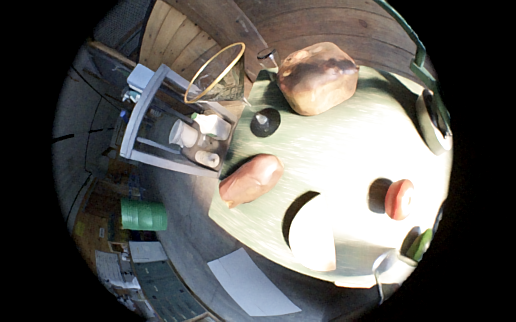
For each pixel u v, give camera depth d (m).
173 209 1.441
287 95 0.182
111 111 3.504
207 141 0.898
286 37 0.357
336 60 0.117
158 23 0.240
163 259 1.141
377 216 0.092
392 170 0.095
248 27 0.335
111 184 2.387
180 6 0.170
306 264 0.111
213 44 0.486
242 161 0.272
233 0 0.194
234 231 0.227
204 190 1.131
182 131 0.976
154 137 3.983
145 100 0.334
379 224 0.083
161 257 1.157
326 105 0.180
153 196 2.260
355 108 0.161
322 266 0.095
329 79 0.127
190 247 1.030
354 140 0.153
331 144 0.177
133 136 0.323
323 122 0.195
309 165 0.190
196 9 0.216
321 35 0.270
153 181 2.479
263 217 0.205
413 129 0.065
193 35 0.406
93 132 1.811
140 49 0.416
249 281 0.563
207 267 0.812
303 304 0.259
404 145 0.082
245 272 0.617
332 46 0.120
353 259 0.084
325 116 0.195
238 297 0.508
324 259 0.100
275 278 0.498
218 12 0.252
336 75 0.121
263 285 0.499
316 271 0.111
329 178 0.165
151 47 0.439
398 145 0.093
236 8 0.232
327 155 0.177
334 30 0.211
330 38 0.261
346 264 0.087
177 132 0.926
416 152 0.057
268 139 0.251
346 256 0.095
